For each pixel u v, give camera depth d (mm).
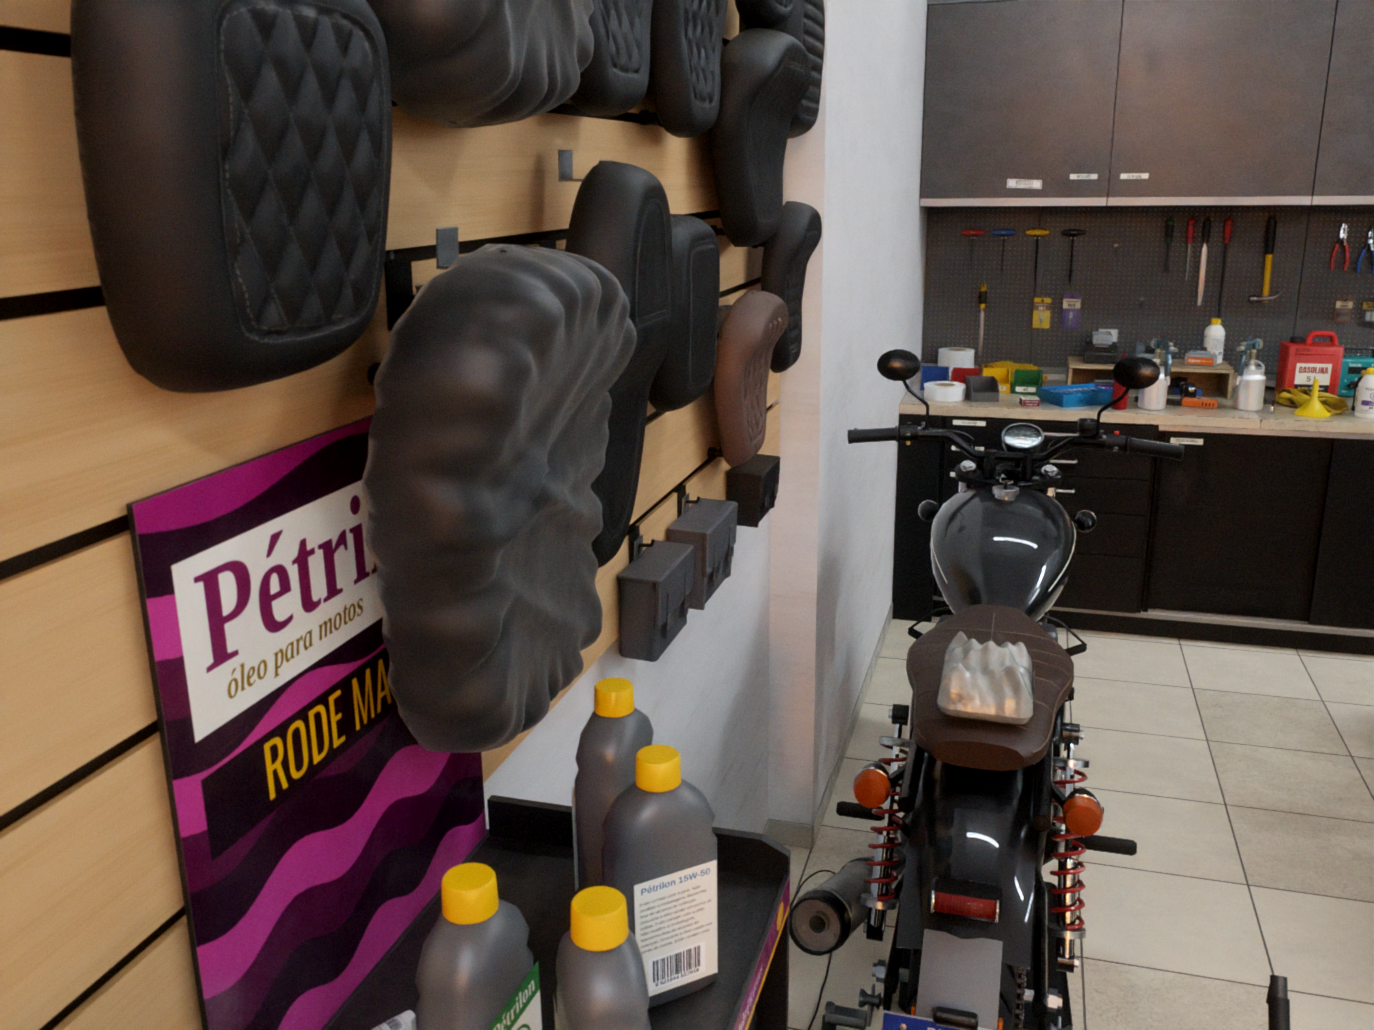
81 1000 810
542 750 1600
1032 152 4593
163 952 860
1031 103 4549
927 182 4732
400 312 1116
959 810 1835
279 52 728
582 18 1156
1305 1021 2496
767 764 3119
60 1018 792
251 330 752
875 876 2147
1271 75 4300
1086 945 2749
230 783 902
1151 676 4201
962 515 2754
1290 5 4226
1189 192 4476
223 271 715
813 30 2378
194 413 854
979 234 5057
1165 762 3591
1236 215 4787
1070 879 2059
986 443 4477
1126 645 4476
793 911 2173
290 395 963
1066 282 5036
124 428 789
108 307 714
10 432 701
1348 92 4247
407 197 1120
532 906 1222
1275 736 3746
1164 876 3013
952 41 4569
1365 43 4193
